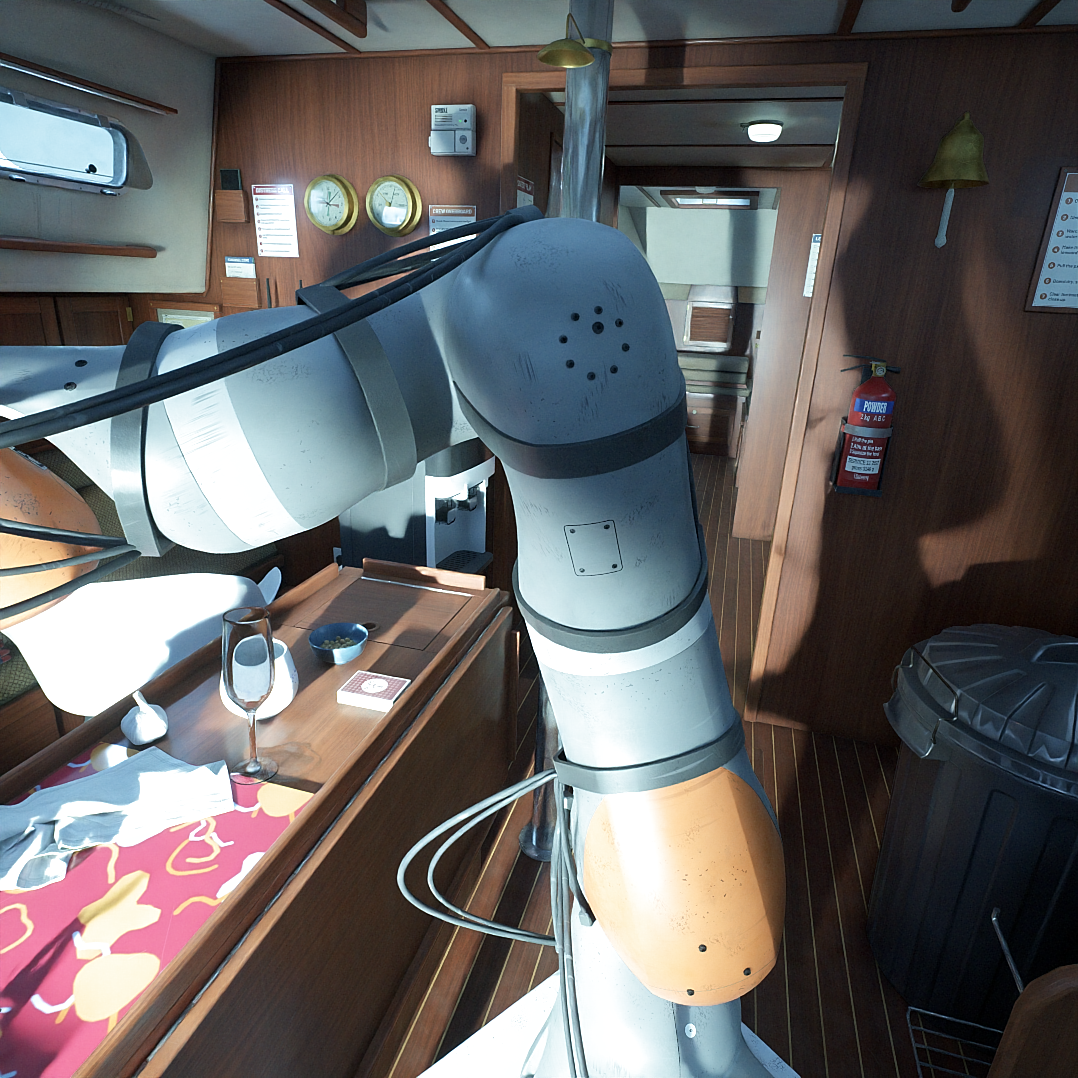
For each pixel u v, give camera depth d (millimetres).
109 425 359
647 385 358
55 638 1340
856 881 1700
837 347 1902
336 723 990
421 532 1748
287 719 994
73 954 638
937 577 2022
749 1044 778
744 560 3726
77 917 674
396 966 1045
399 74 1982
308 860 779
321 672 1116
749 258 5615
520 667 2581
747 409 5442
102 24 1743
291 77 2064
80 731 905
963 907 1267
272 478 379
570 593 438
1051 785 1084
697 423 6048
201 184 2197
